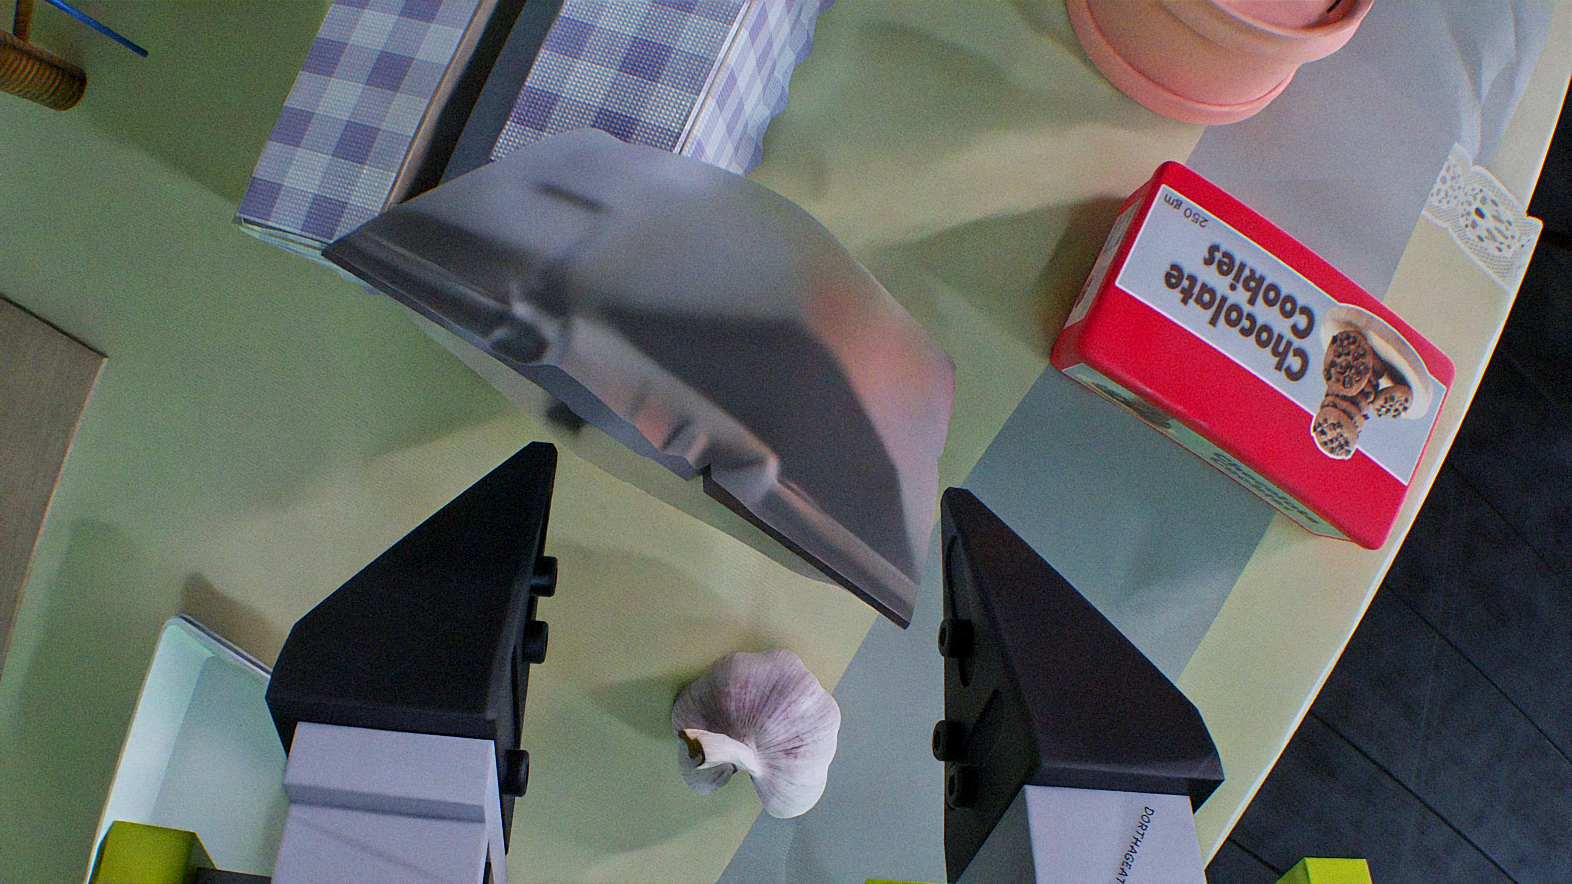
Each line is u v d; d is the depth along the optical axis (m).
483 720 0.114
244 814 0.402
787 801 0.355
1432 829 1.104
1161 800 0.123
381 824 0.114
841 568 0.122
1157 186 0.292
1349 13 0.234
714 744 0.326
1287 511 0.344
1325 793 1.109
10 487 0.392
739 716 0.350
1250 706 0.370
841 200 0.348
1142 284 0.299
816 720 0.352
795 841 0.397
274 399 0.380
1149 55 0.295
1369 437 0.300
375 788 0.112
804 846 0.397
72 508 0.396
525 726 0.397
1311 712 1.095
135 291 0.375
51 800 0.426
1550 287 0.948
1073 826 0.119
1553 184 0.916
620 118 0.265
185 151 0.361
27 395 0.383
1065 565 0.367
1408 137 0.316
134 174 0.364
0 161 0.366
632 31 0.259
